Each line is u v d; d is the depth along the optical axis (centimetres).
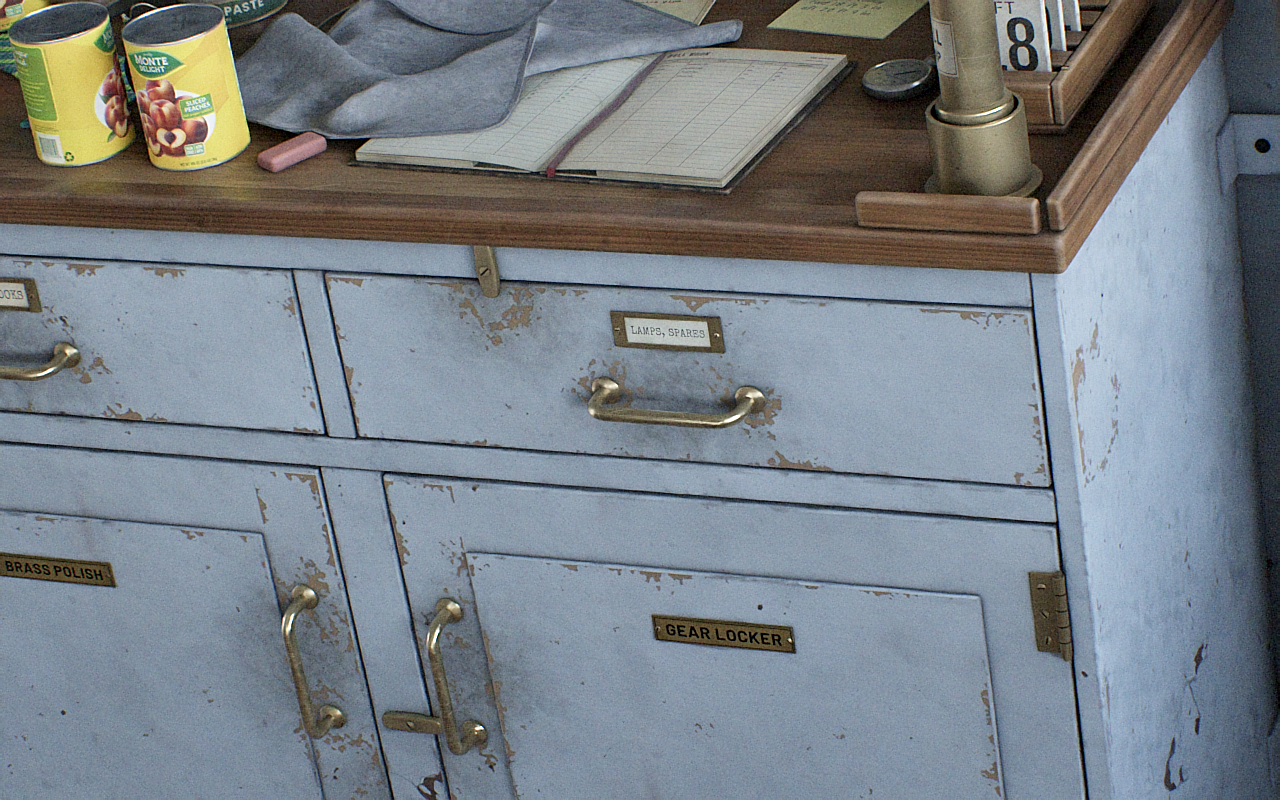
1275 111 276.3
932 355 248.2
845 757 267.7
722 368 255.5
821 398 253.5
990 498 252.0
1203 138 271.1
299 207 261.1
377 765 287.1
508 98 268.9
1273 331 285.6
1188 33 262.1
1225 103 276.1
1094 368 249.8
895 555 257.5
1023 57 252.9
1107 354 252.4
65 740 299.1
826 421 254.2
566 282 257.3
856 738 266.4
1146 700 266.3
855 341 250.1
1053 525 251.5
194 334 272.9
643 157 256.6
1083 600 253.1
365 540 276.2
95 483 284.3
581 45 274.1
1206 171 272.4
